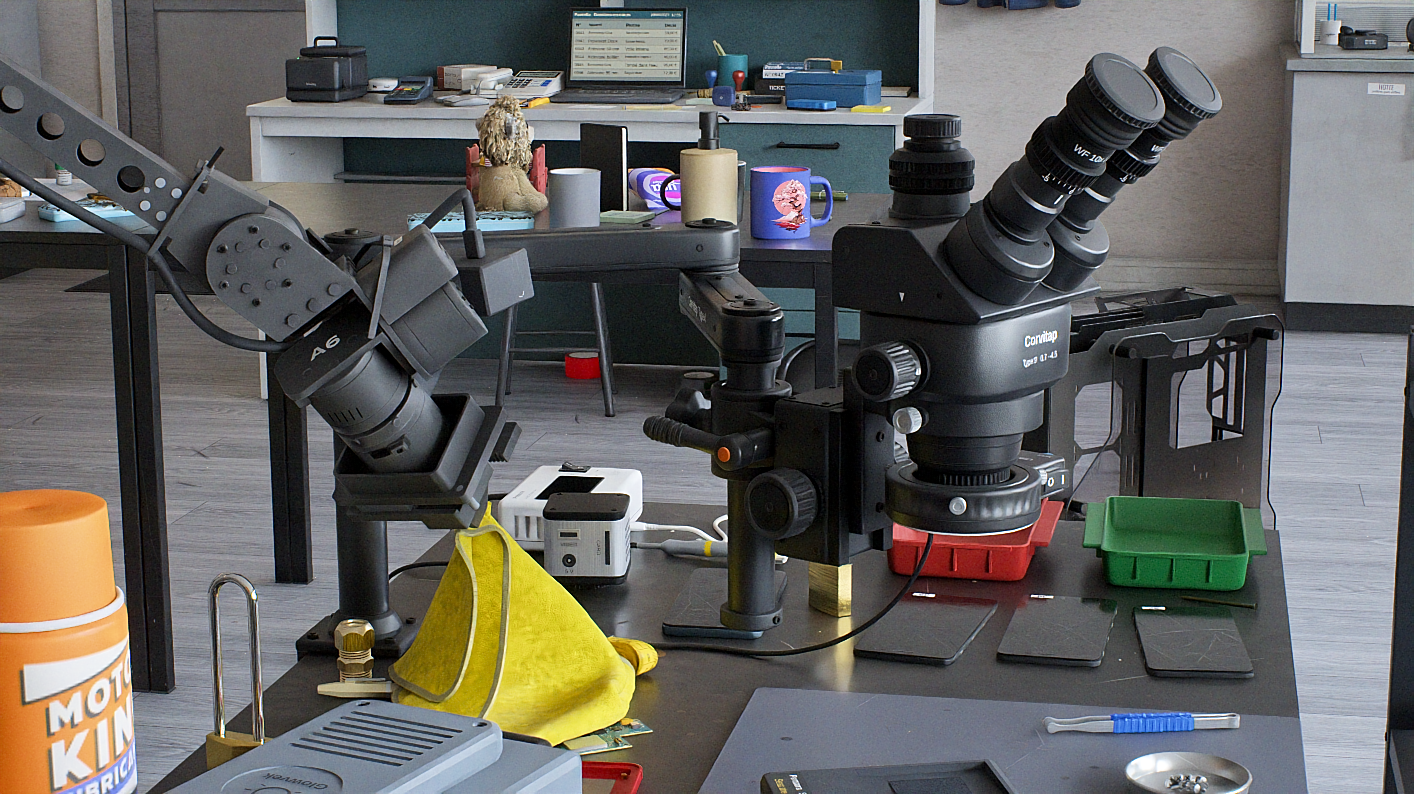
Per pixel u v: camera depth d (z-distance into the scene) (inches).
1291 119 270.72
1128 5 298.62
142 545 152.50
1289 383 247.82
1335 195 270.63
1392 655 80.99
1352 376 251.19
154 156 56.52
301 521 177.11
